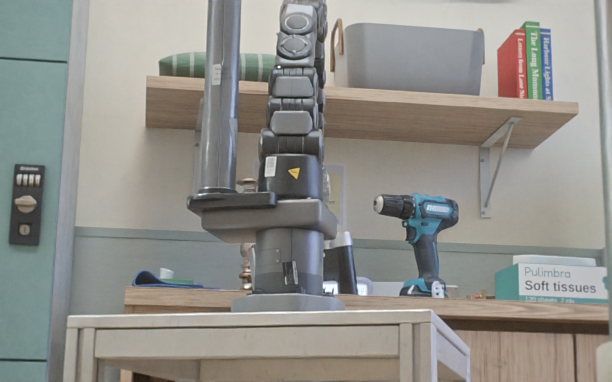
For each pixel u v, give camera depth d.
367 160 2.489
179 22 2.498
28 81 1.950
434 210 2.141
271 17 2.534
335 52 2.431
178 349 1.415
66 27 1.983
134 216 2.382
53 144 1.931
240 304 1.584
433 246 2.133
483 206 2.501
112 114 2.426
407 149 2.509
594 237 2.528
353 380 1.770
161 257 2.369
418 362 1.346
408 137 2.479
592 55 2.633
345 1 2.570
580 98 2.603
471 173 2.519
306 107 1.675
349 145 2.491
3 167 1.909
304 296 1.551
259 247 1.621
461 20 2.603
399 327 1.358
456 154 2.524
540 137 2.465
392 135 2.466
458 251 2.469
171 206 2.399
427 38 2.308
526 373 1.987
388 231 2.459
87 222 2.364
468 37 2.322
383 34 2.295
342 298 1.953
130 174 2.402
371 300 1.960
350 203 2.460
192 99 2.241
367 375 1.765
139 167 2.408
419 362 1.346
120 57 2.458
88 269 2.340
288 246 1.597
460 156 2.525
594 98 2.608
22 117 1.934
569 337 2.015
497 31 2.610
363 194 2.470
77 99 2.243
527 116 2.319
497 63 2.537
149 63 2.465
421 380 1.333
